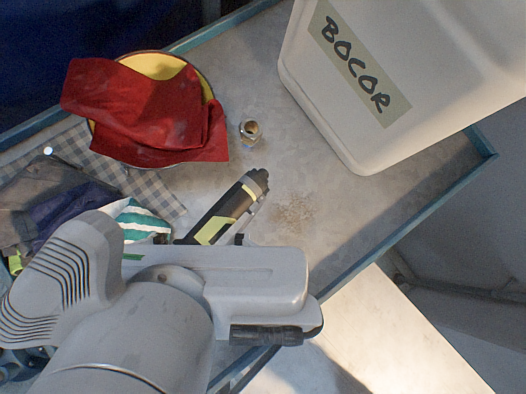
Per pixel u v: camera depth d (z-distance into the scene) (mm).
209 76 544
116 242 134
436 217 1007
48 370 109
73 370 103
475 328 898
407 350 585
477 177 781
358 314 585
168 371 115
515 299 802
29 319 137
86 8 528
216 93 540
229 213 289
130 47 668
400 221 542
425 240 1136
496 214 797
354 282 595
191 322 142
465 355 991
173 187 501
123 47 652
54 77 597
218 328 179
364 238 528
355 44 348
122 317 126
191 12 809
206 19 727
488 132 686
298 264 208
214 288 180
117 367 106
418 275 1333
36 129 481
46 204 398
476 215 857
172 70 482
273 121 544
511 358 788
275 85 557
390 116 369
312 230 518
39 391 98
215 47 555
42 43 525
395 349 582
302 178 532
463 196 857
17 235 406
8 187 395
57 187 420
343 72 393
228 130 531
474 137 574
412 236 1194
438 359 589
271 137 539
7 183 425
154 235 279
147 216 438
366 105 393
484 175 760
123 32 627
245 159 525
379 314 590
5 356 918
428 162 570
